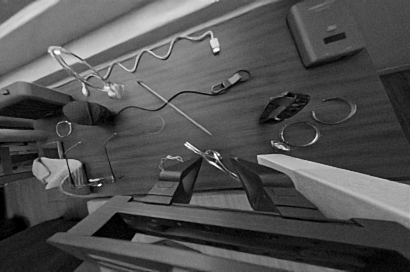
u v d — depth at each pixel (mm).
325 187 60
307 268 147
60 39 203
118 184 209
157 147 191
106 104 216
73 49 209
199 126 169
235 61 163
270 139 153
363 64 131
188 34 181
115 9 174
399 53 384
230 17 166
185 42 181
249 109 159
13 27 176
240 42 162
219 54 169
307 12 130
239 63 162
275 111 152
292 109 92
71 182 196
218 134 168
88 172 226
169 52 184
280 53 150
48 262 631
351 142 134
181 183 67
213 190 196
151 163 194
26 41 197
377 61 418
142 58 199
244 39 161
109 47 190
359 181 57
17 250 701
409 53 397
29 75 238
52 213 1119
